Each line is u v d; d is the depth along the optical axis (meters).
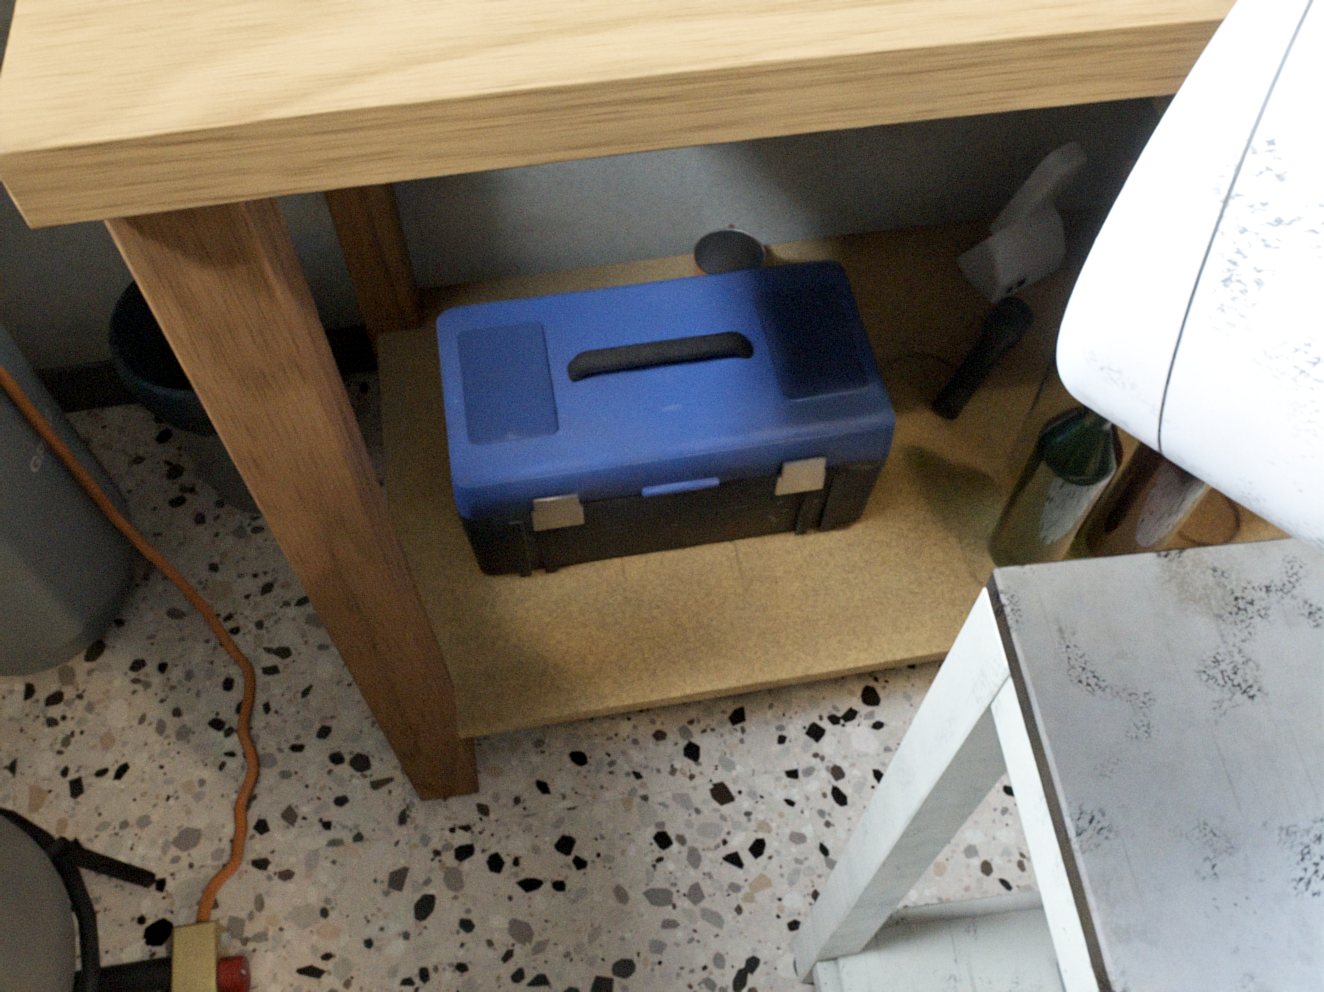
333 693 1.241
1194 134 0.236
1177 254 0.246
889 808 0.660
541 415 1.027
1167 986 0.373
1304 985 0.373
